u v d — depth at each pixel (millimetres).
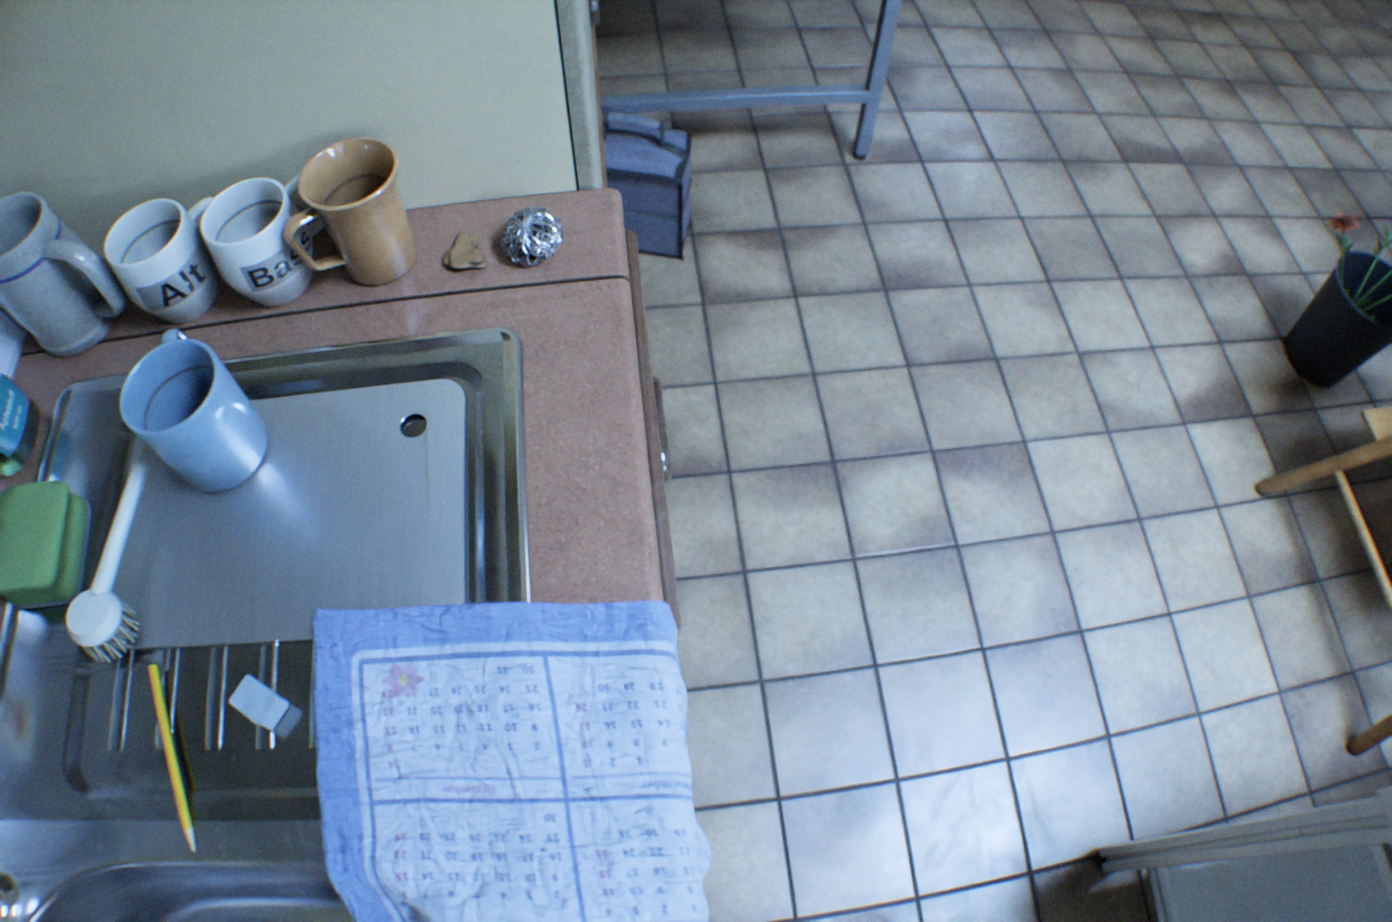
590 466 628
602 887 483
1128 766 1363
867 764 1375
